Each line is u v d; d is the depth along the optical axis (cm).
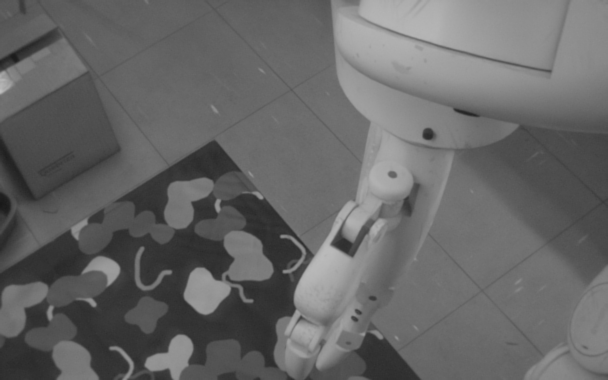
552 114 27.4
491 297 189.9
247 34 231.0
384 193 42.0
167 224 117.8
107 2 241.3
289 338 44.2
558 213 198.0
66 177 212.8
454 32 27.7
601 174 201.7
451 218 199.9
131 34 234.8
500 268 193.0
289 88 221.4
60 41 199.6
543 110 27.4
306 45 227.5
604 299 87.2
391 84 28.8
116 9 239.7
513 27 27.4
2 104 193.5
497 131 40.4
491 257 194.4
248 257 114.4
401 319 189.5
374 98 40.0
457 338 186.2
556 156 205.1
